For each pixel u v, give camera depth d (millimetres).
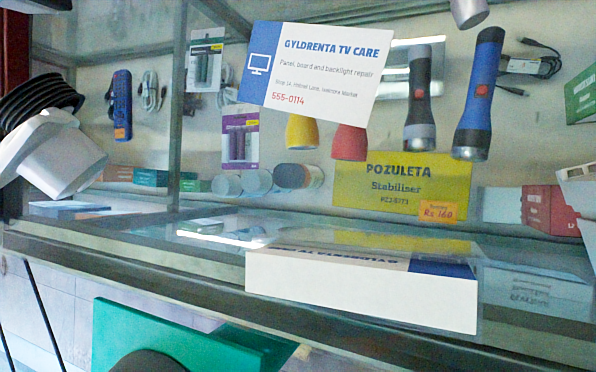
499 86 551
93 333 509
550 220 266
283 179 560
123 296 1621
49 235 319
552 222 265
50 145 206
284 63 184
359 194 511
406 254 132
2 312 2160
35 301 1979
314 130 417
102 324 498
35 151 202
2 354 2170
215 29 523
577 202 119
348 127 387
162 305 1502
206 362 408
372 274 110
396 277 107
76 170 213
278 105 186
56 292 1879
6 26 284
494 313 164
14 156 190
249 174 591
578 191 116
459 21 137
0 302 2170
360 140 384
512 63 536
